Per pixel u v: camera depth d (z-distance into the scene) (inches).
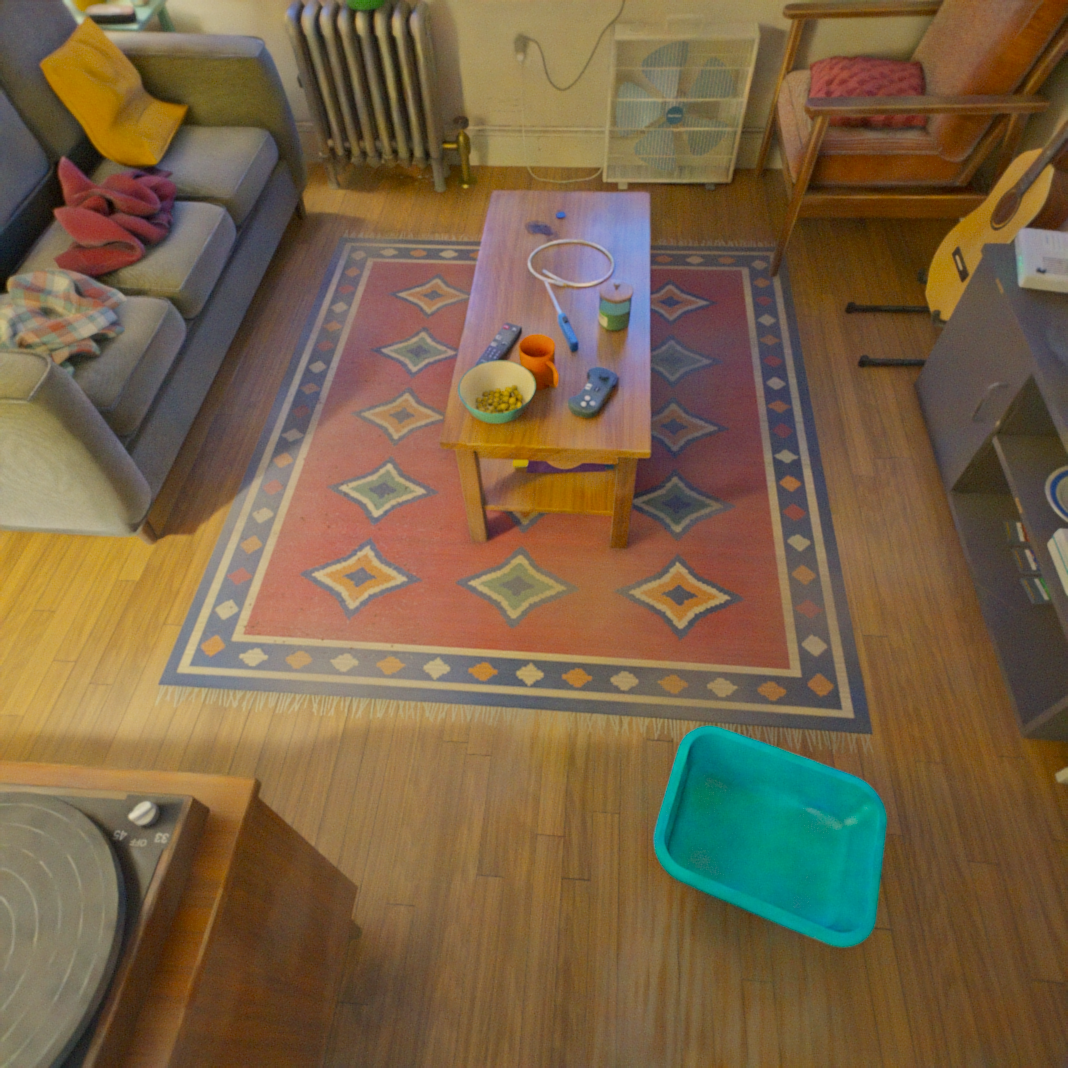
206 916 30.72
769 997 53.96
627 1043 52.62
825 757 63.75
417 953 56.15
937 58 92.73
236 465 85.16
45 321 71.18
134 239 79.08
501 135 117.54
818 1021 53.09
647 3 102.34
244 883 34.09
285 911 39.16
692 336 95.47
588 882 58.58
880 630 70.59
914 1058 51.82
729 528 77.73
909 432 85.00
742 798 61.75
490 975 55.19
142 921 28.34
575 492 73.94
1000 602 68.05
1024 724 61.47
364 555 77.12
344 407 89.86
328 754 65.16
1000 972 54.58
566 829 60.91
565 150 118.43
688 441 85.01
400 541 78.02
